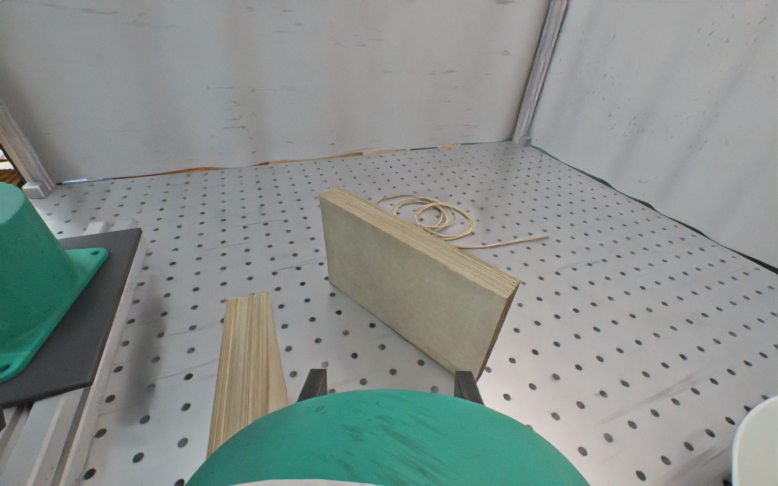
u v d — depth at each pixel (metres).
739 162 0.422
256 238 0.401
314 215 0.450
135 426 0.225
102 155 0.483
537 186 0.562
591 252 0.417
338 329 0.299
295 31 0.483
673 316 0.335
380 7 0.511
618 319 0.328
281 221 0.434
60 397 0.198
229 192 0.487
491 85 0.656
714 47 0.420
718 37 0.415
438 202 0.486
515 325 0.314
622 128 0.551
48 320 0.228
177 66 0.461
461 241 0.420
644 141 0.515
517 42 0.618
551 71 0.647
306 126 0.565
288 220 0.437
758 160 0.405
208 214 0.437
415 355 0.282
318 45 0.501
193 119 0.505
